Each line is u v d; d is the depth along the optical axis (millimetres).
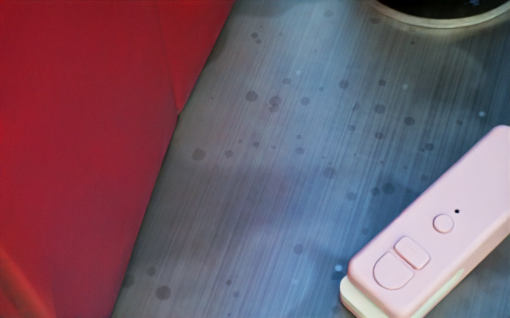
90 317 381
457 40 477
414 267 391
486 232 397
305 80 471
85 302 371
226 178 448
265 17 491
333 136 455
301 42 482
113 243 394
